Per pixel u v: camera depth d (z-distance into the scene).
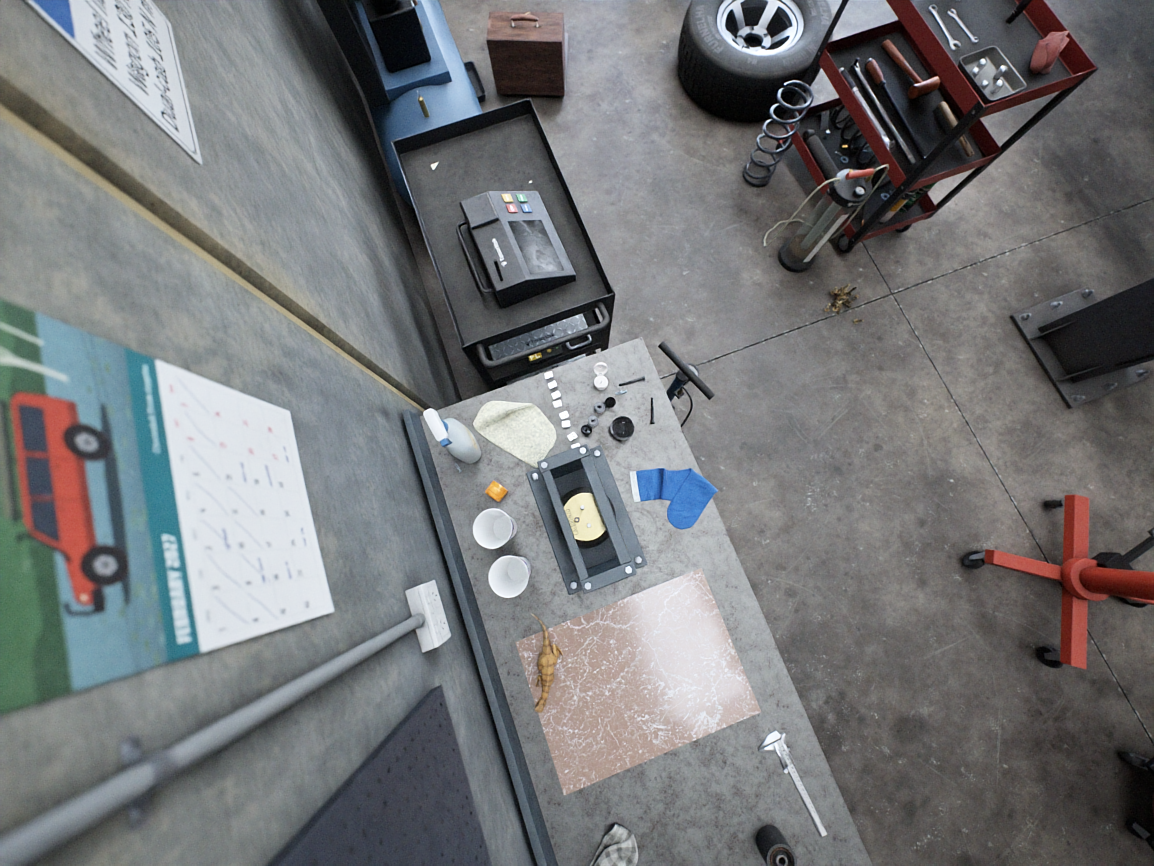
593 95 2.515
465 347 1.284
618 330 2.210
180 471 0.421
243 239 0.693
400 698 0.656
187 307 0.515
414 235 2.336
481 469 1.163
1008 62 1.496
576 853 0.980
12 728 0.252
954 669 1.869
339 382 0.848
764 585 1.948
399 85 1.708
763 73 2.200
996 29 1.568
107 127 0.494
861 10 2.624
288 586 0.506
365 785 0.488
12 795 0.242
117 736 0.299
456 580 1.028
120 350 0.405
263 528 0.502
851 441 2.079
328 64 1.909
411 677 0.710
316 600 0.544
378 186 2.023
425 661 0.777
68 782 0.266
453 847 0.615
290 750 0.432
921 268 2.264
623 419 1.159
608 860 0.942
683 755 1.018
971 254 2.278
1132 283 2.234
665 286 2.258
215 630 0.396
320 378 0.777
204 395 0.486
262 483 0.527
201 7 0.852
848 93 1.879
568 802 1.000
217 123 0.747
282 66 1.233
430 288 2.270
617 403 1.197
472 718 0.887
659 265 2.284
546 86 2.440
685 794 1.001
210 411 0.486
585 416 1.190
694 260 2.288
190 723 0.348
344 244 1.198
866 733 1.822
